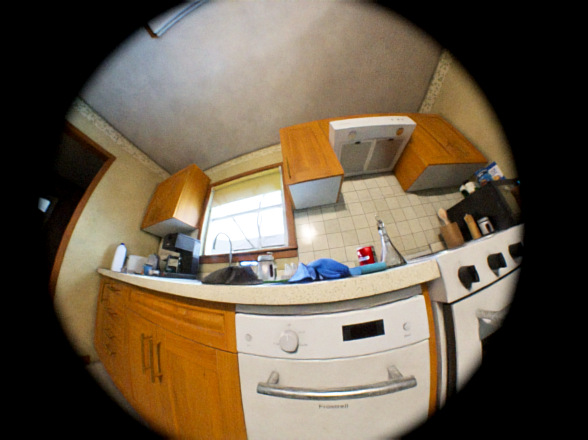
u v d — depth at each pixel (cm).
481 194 33.7
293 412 14.8
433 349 13.3
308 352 20.1
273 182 122.5
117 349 31.8
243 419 15.8
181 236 81.0
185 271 84.3
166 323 31.7
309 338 21.3
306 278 30.7
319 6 29.0
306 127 94.4
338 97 92.3
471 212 41.8
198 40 42.5
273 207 115.7
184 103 83.8
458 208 51.0
